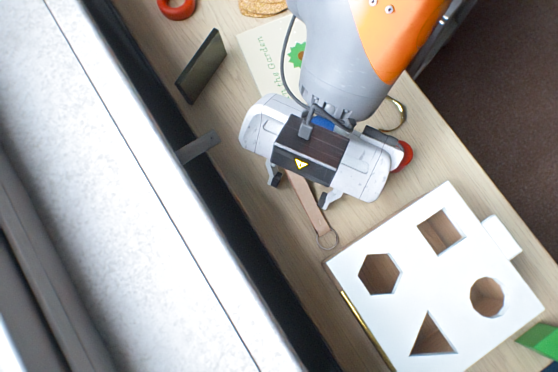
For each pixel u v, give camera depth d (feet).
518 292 1.248
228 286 0.966
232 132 1.759
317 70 1.171
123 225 0.996
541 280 1.628
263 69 1.747
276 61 1.756
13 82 1.080
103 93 1.075
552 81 3.979
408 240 1.281
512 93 3.947
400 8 0.965
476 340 1.216
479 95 3.939
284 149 1.085
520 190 3.730
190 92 1.700
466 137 3.841
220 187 3.419
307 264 1.635
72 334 0.845
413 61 2.825
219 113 1.778
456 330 1.222
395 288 1.258
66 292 0.916
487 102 3.923
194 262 0.978
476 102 3.922
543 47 4.062
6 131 1.049
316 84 1.194
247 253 2.253
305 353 1.986
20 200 0.964
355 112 1.228
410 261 1.266
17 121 1.055
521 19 4.131
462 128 3.861
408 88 1.812
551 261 1.645
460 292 1.247
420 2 0.954
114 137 1.047
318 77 1.177
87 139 1.046
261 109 1.375
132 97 1.074
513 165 3.783
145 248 0.984
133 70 2.402
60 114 1.060
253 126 1.449
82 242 0.986
